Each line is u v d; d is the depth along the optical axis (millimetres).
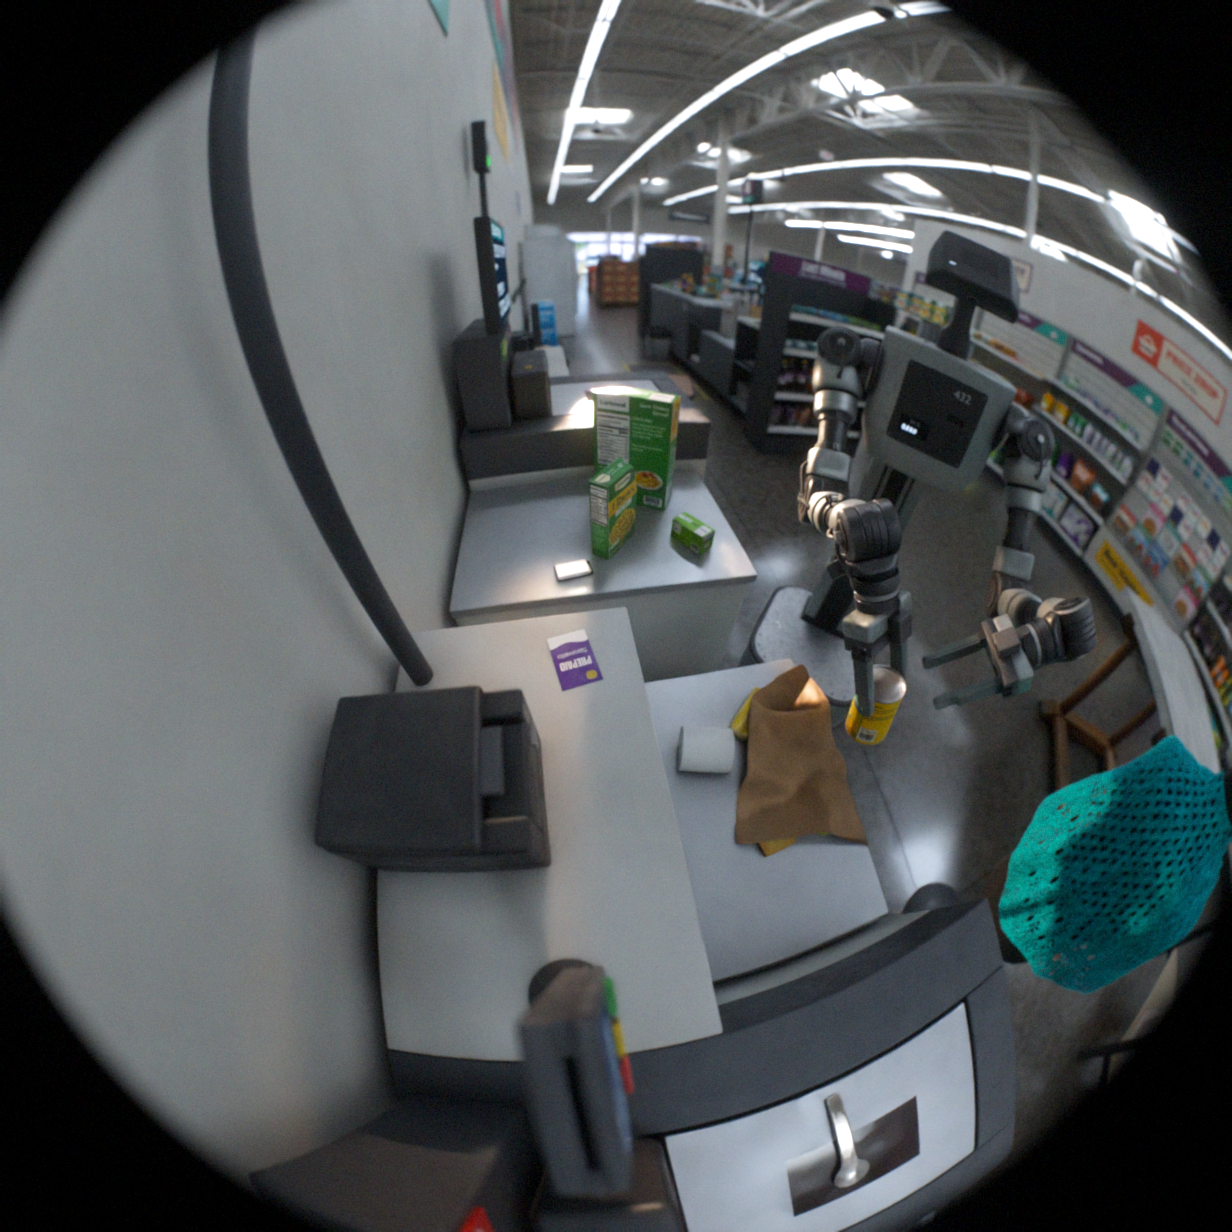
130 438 114
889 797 1121
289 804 257
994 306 358
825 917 445
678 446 1089
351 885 306
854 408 647
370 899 330
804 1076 188
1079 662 1398
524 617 855
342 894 286
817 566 1889
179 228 80
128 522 123
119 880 68
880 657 1515
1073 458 1987
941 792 1099
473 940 301
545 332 3781
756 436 2698
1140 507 1273
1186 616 839
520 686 500
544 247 4327
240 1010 101
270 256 203
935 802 1079
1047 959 268
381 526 539
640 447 898
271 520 285
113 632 112
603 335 5447
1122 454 1322
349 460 439
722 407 3286
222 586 219
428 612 720
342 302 367
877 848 1010
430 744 308
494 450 1010
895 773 1176
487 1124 138
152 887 91
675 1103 186
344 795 271
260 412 254
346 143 228
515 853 270
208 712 189
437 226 717
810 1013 238
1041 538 2236
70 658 76
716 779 609
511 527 969
